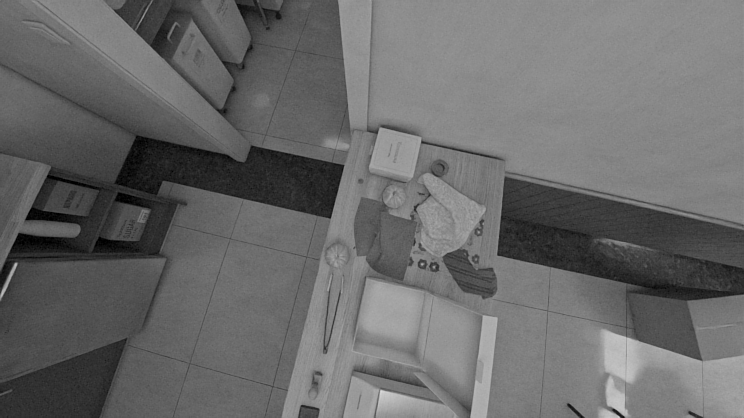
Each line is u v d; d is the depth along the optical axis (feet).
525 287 5.580
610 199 3.431
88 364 4.259
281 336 5.306
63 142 4.649
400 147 2.809
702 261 5.699
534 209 4.709
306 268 5.645
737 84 1.440
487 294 2.671
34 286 3.197
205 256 5.685
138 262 4.795
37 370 3.479
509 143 2.743
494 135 2.658
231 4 5.618
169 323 5.339
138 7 3.678
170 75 3.614
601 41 1.421
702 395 5.045
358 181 2.985
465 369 1.820
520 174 3.448
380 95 2.431
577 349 5.277
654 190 2.993
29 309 3.182
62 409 3.921
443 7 1.457
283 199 6.016
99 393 4.770
